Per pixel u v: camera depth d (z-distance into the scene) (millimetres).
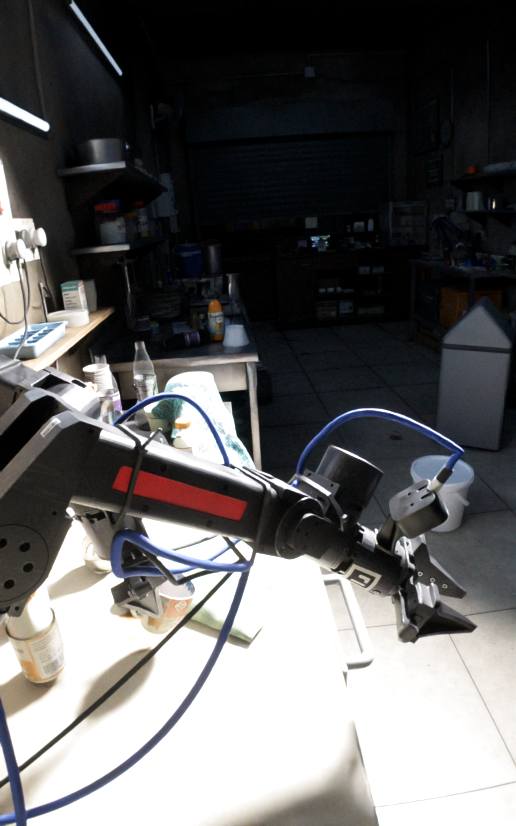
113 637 608
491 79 3895
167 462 324
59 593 692
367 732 1274
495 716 1262
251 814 395
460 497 1989
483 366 2586
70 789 423
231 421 1398
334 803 397
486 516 2160
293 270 5821
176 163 6035
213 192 6120
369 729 1282
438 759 1172
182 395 524
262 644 582
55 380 479
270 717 488
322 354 4920
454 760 1162
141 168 2478
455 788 1091
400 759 1187
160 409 1249
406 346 4956
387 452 2828
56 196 1682
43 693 531
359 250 5748
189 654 576
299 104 5646
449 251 4362
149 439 300
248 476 412
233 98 5768
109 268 2416
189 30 4716
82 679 548
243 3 3382
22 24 1383
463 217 4489
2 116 1241
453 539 2034
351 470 467
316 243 6017
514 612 1615
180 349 2080
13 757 264
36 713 505
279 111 5673
